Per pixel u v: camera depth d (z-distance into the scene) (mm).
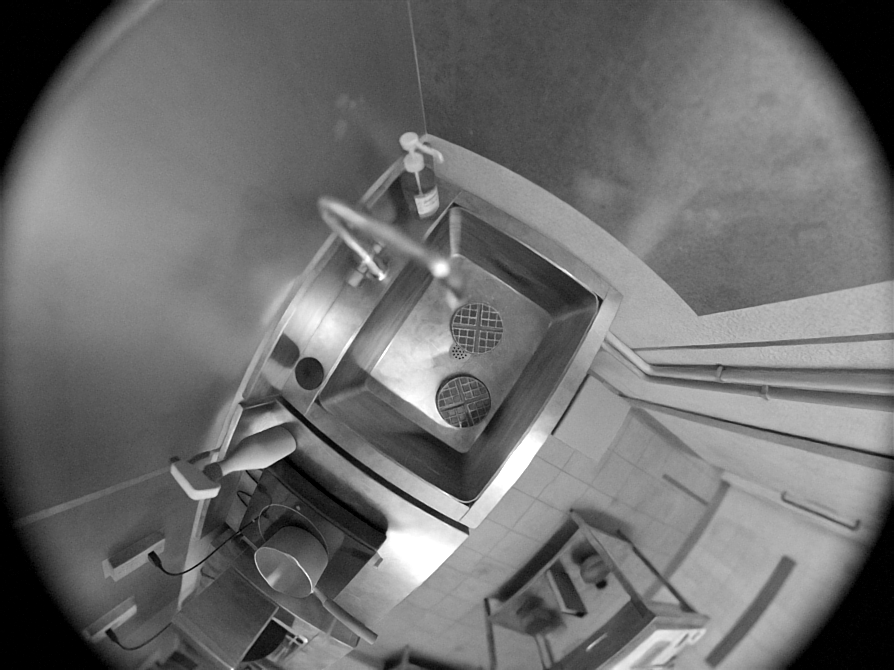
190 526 296
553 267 474
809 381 163
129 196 82
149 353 157
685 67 84
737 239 179
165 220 122
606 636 434
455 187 481
